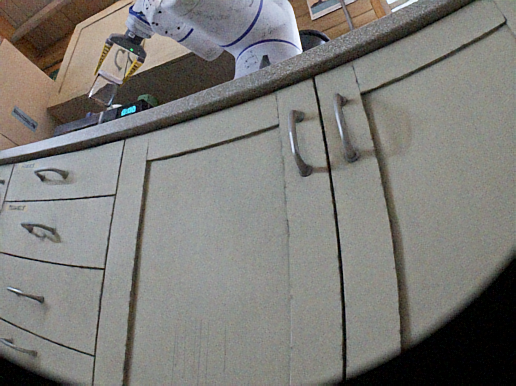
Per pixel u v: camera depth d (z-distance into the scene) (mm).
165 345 365
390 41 561
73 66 1825
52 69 2654
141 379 317
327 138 511
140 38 1126
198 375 301
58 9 2641
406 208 364
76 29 2106
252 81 652
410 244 322
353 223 389
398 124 460
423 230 325
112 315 439
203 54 1053
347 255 358
